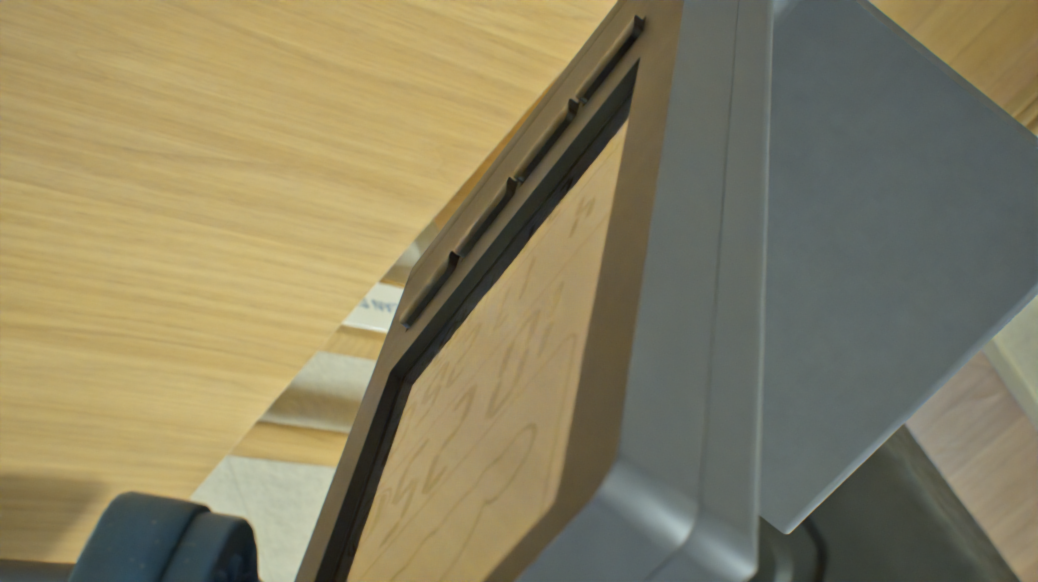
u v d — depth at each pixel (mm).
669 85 147
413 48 474
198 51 444
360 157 499
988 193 201
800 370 217
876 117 201
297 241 517
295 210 506
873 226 206
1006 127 197
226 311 529
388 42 468
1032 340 2074
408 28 467
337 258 531
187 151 470
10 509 564
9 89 429
